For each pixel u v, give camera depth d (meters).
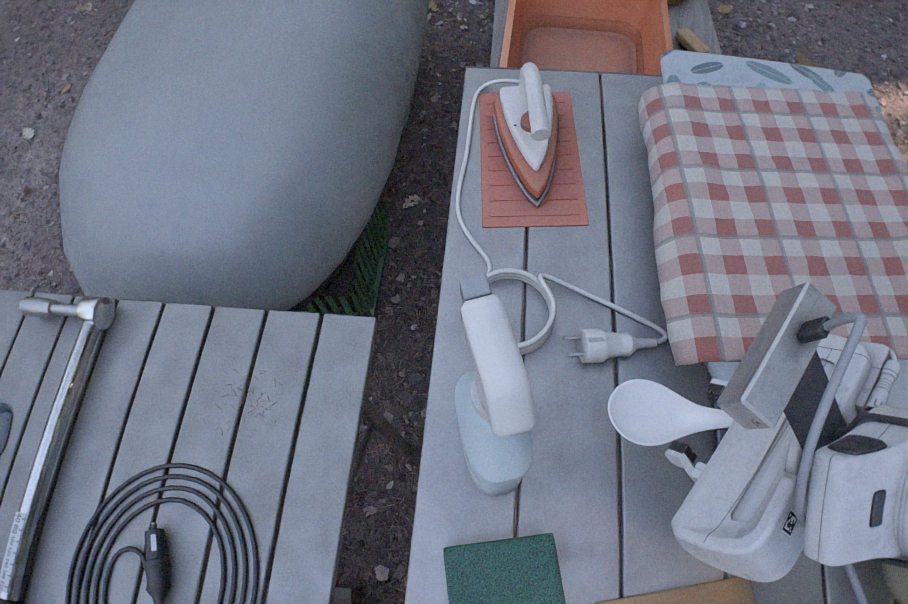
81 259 0.874
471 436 0.387
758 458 0.355
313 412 0.570
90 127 0.879
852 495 0.253
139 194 0.829
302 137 0.882
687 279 0.509
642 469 0.507
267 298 0.891
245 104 0.870
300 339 0.609
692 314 0.491
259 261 0.858
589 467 0.511
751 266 0.511
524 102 0.668
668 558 0.470
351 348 0.601
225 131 0.847
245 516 0.519
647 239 0.624
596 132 0.702
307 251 0.899
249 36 0.938
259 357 0.601
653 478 0.503
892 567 0.405
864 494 0.254
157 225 0.825
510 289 0.603
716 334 0.477
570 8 1.163
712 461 0.379
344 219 0.947
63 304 0.615
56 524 0.523
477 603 0.434
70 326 0.632
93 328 0.600
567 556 0.476
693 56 0.653
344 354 0.598
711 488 0.364
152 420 0.573
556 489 0.504
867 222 0.528
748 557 0.311
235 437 0.569
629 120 0.709
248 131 0.847
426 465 0.520
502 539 0.461
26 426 0.575
